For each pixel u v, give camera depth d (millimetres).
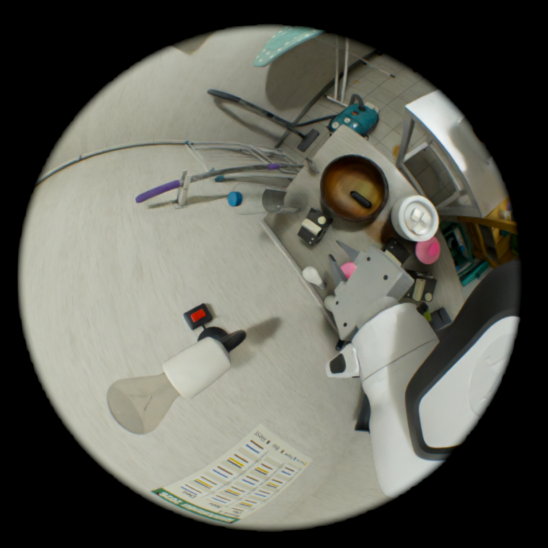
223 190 619
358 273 183
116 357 169
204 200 520
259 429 247
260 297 454
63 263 122
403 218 213
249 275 471
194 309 309
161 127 439
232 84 375
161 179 442
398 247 294
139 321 239
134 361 193
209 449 164
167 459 94
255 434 234
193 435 171
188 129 583
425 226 190
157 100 235
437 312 265
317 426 313
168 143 587
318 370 431
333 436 308
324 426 322
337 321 198
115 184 298
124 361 178
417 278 277
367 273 165
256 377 326
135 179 364
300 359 419
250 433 231
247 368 327
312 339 484
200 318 304
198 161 601
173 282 328
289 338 437
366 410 369
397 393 56
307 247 550
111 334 183
